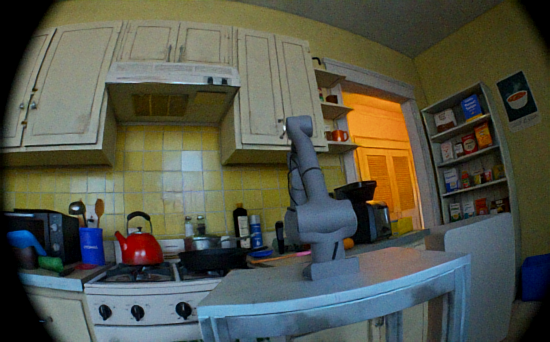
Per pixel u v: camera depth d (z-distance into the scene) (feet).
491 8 5.299
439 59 7.869
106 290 1.736
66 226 2.508
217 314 0.996
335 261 1.420
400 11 6.378
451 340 1.017
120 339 1.617
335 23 7.054
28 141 2.230
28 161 2.661
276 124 4.140
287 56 4.614
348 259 1.427
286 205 5.060
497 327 3.127
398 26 7.118
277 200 5.001
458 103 7.178
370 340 3.011
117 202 3.658
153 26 3.522
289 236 3.250
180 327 1.933
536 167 4.822
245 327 0.997
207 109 4.183
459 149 6.782
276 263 2.869
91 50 2.939
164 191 4.092
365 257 1.879
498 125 5.551
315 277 1.394
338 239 1.532
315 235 1.528
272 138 4.056
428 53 8.280
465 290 1.075
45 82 2.466
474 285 3.489
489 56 5.935
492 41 5.678
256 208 4.775
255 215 4.422
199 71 3.374
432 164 7.768
